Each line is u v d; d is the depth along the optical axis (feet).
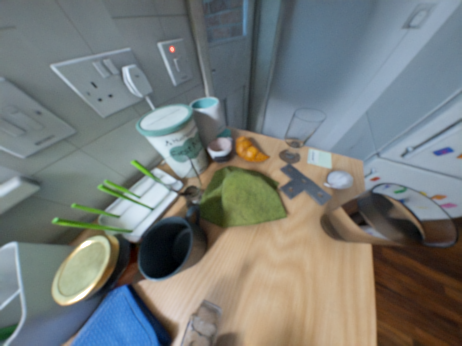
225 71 2.293
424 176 1.668
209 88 1.373
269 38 2.508
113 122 0.787
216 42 1.858
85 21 0.533
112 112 0.752
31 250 0.541
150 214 0.881
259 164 1.098
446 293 2.139
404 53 1.968
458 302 2.035
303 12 2.243
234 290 0.585
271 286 0.579
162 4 0.746
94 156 0.770
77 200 0.778
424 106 1.417
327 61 2.571
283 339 0.470
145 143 1.033
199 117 0.992
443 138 1.201
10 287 0.547
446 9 1.494
